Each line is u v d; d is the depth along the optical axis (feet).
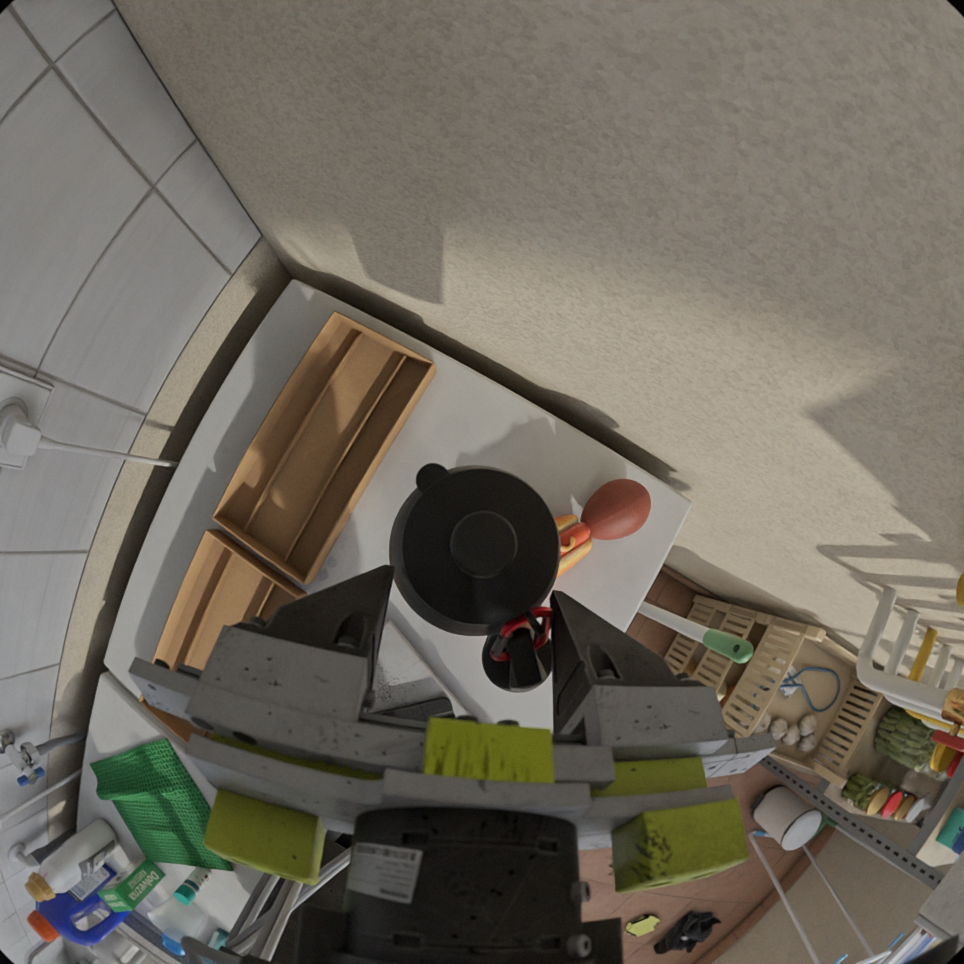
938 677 1.275
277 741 0.301
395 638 1.581
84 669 1.686
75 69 0.405
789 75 0.277
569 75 0.462
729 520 1.920
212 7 0.421
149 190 0.981
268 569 1.604
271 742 0.304
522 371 1.729
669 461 1.720
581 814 0.294
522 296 1.192
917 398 0.571
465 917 0.200
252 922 0.518
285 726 0.314
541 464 1.693
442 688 1.567
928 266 0.355
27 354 0.854
